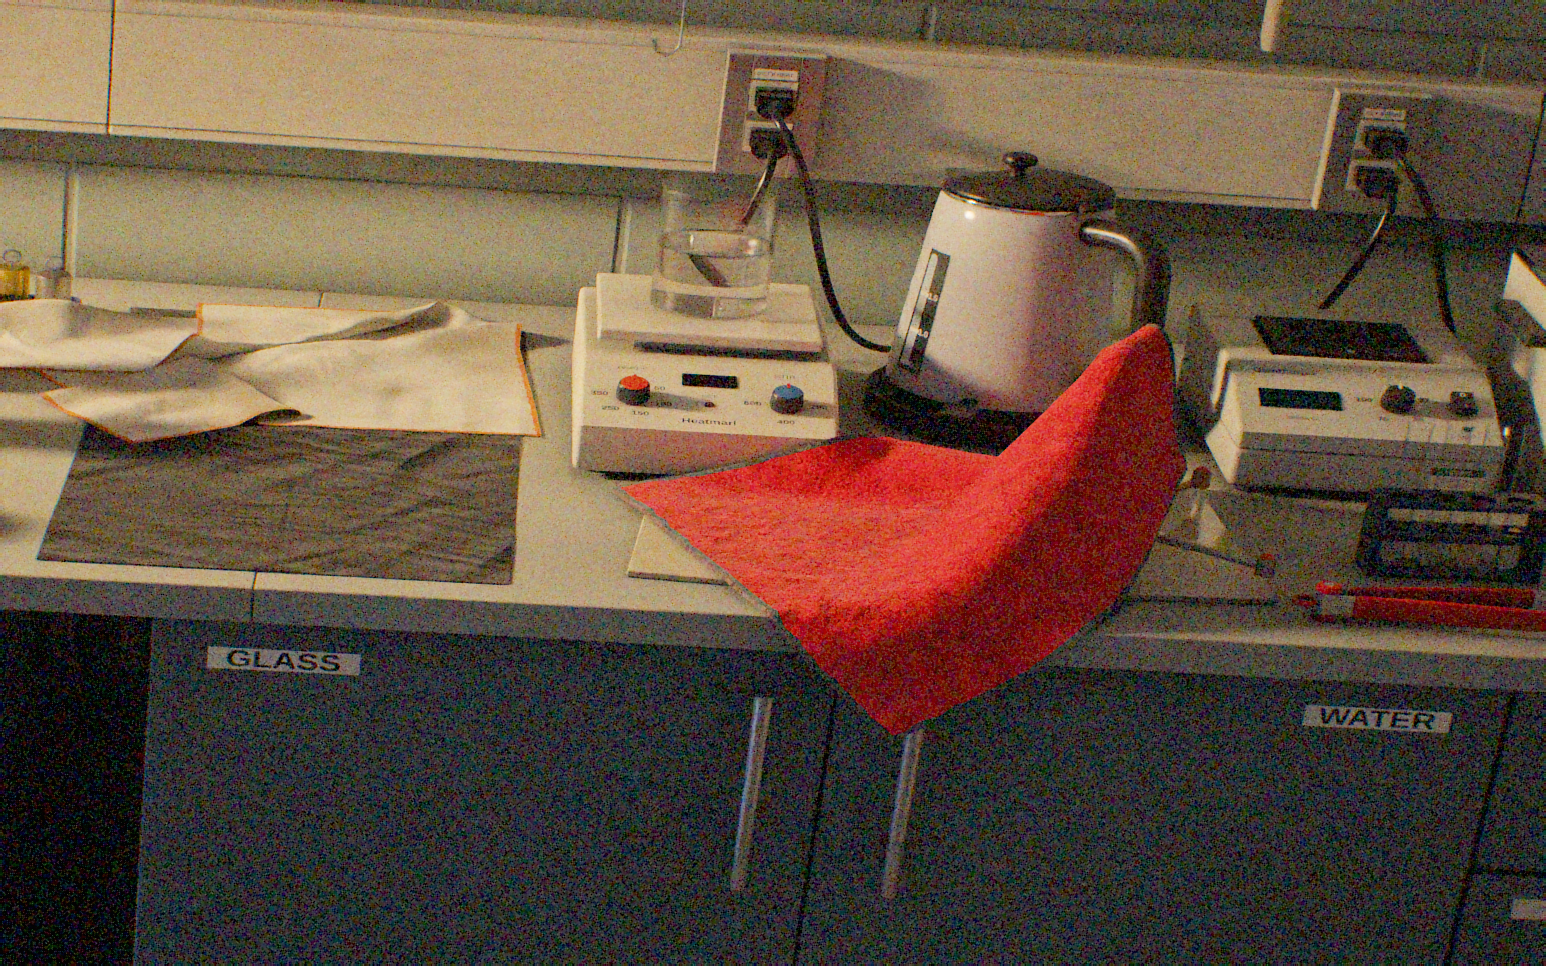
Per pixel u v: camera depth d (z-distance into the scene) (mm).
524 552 2378
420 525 2410
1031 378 2653
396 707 2345
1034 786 2390
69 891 3085
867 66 2807
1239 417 2593
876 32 2846
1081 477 2355
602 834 2394
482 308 2910
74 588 2275
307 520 2402
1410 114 2821
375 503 2445
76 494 2416
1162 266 2589
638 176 2892
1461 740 2386
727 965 2443
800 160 2720
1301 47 2865
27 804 3129
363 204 2894
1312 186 2866
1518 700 2374
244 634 2317
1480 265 2955
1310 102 2834
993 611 2308
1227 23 2854
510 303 2937
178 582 2278
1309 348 2673
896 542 2434
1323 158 2844
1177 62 2843
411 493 2469
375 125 2813
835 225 2918
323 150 2873
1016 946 2445
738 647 2311
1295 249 2942
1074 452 2361
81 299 2847
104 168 2872
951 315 2651
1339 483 2603
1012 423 2665
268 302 2879
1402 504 2437
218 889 2401
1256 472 2596
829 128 2829
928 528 2458
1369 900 2440
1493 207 2880
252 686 2334
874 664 2301
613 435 2515
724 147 2811
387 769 2365
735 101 2795
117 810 3135
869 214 2915
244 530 2375
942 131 2833
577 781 2375
